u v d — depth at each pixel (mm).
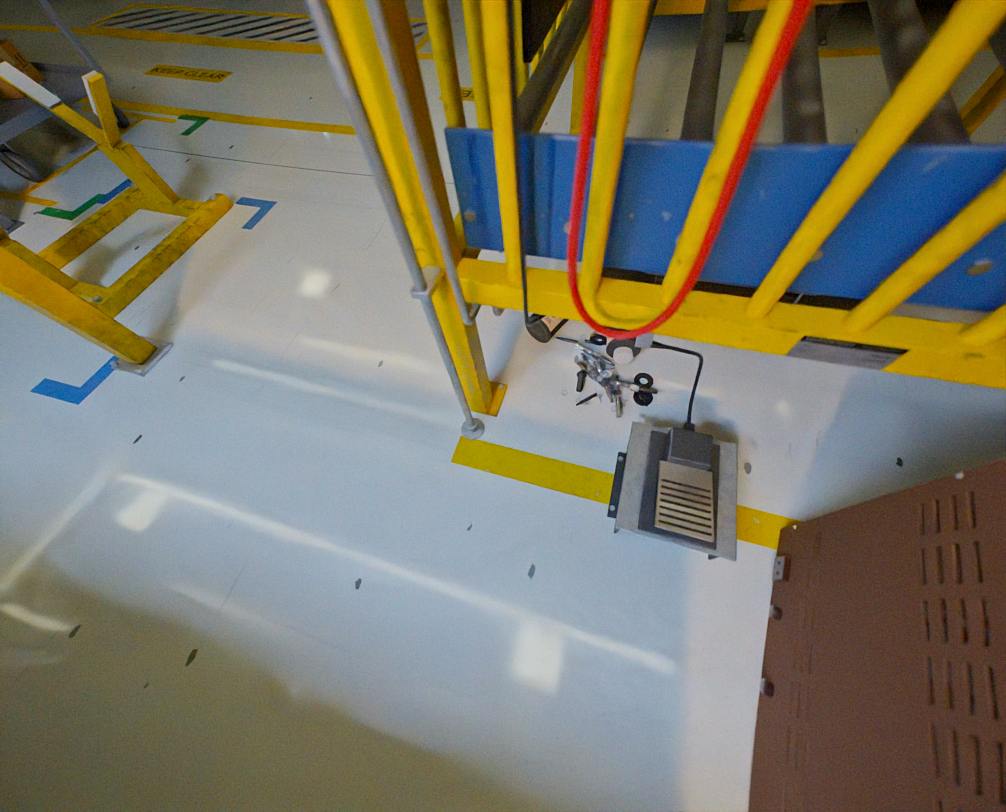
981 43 272
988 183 376
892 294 426
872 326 480
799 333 487
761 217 450
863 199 409
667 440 777
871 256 454
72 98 1758
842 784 466
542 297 567
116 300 1291
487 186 518
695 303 523
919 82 293
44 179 1785
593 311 561
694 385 822
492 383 1030
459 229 647
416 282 537
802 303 1062
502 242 591
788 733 572
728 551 698
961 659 393
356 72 379
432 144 455
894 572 495
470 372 825
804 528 709
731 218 460
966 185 381
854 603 536
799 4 230
